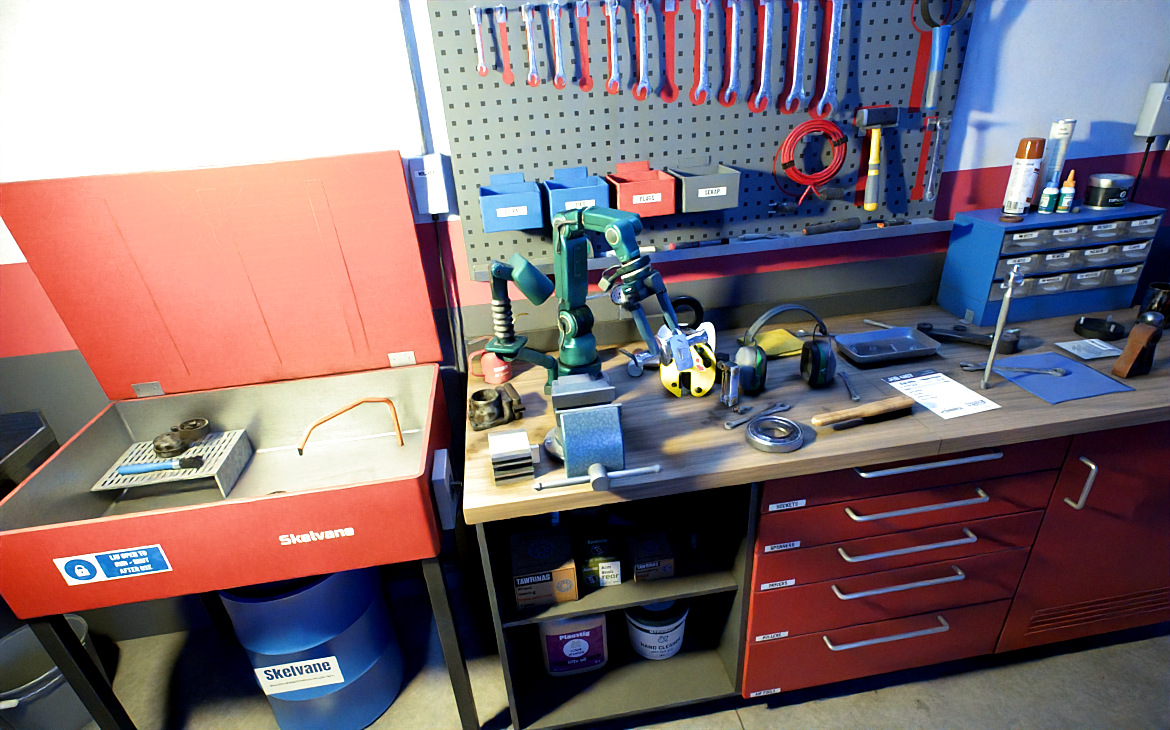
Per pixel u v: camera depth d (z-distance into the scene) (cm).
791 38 150.6
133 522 119.5
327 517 125.6
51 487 138.9
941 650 167.4
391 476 161.3
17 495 129.5
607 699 166.1
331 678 160.0
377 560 132.5
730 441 131.8
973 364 153.5
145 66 137.0
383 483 123.8
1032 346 161.9
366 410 176.0
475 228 160.2
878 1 149.7
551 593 147.6
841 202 171.7
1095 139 178.0
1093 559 159.2
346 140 149.5
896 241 183.4
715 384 155.1
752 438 128.8
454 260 166.6
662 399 150.1
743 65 151.8
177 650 203.6
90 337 155.0
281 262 151.9
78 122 139.9
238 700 185.4
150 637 209.3
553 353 178.5
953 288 183.1
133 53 135.6
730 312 182.7
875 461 127.3
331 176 142.8
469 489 122.8
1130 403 134.4
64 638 132.3
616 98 151.0
